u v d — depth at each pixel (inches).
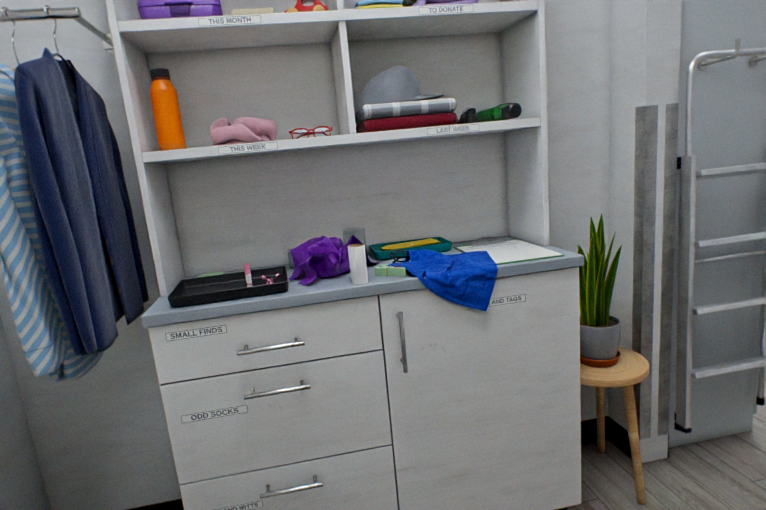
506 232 68.64
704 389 73.98
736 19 63.83
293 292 49.19
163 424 65.52
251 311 47.65
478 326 52.77
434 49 62.30
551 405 56.25
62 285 40.52
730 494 64.26
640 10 60.50
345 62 51.77
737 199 68.87
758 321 73.42
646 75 60.96
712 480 67.11
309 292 48.60
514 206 65.84
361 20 51.57
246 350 47.09
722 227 69.28
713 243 63.77
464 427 54.76
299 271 54.07
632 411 62.60
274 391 48.32
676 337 71.35
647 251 65.53
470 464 55.79
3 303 59.29
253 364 49.15
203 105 58.73
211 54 57.87
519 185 63.66
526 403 55.61
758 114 66.97
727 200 68.61
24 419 61.62
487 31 61.97
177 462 49.63
